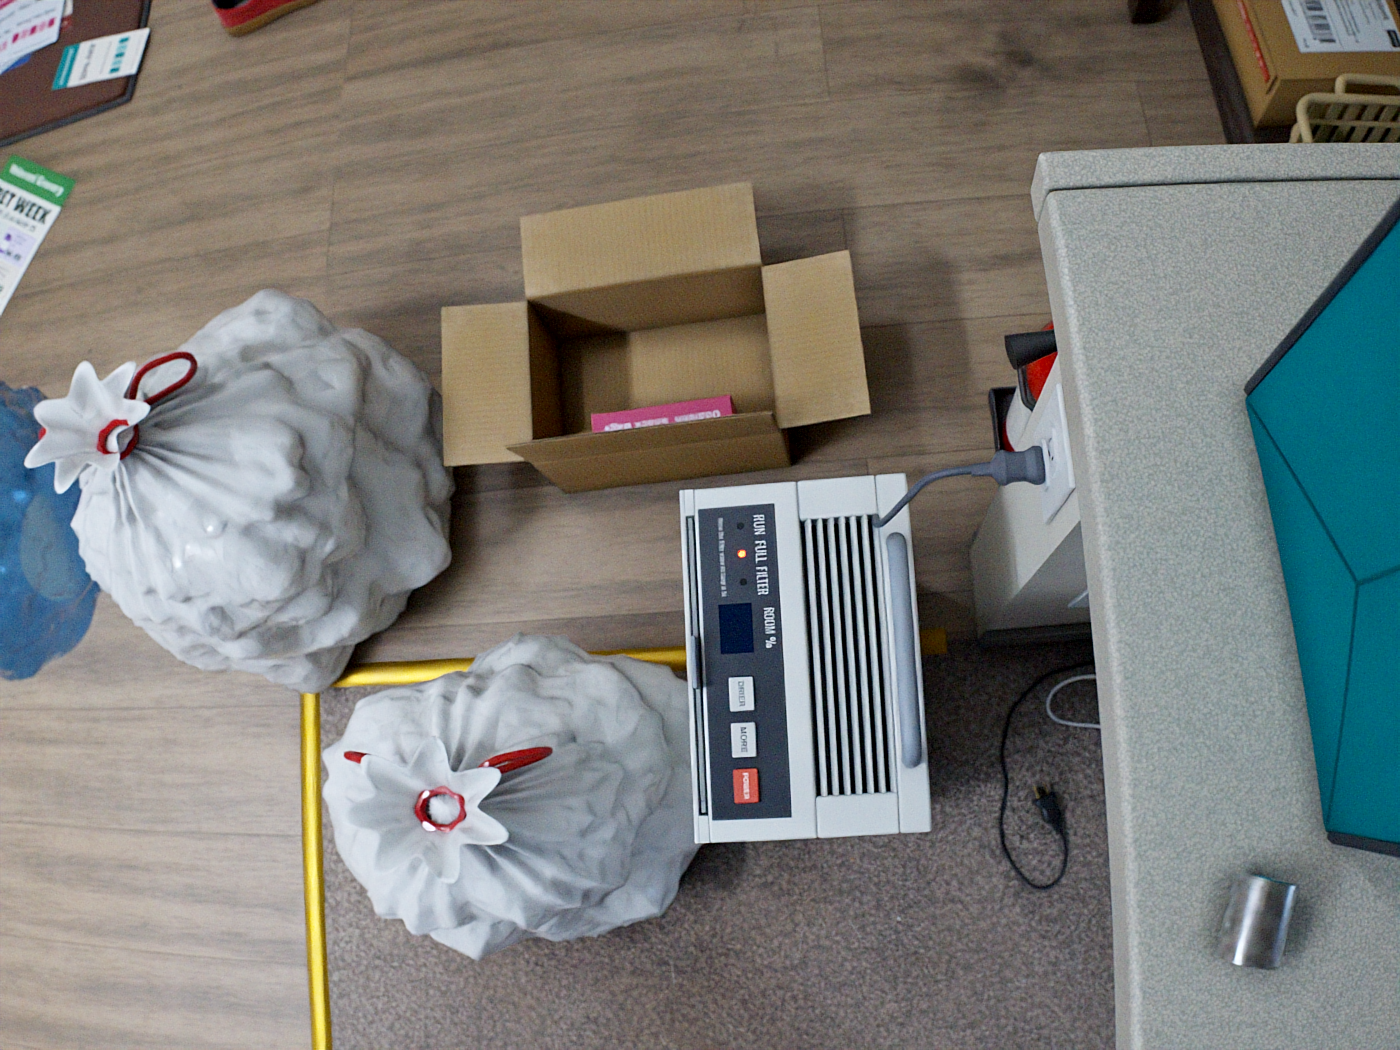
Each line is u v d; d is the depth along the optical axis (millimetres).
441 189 1588
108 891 1450
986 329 1413
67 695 1524
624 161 1548
